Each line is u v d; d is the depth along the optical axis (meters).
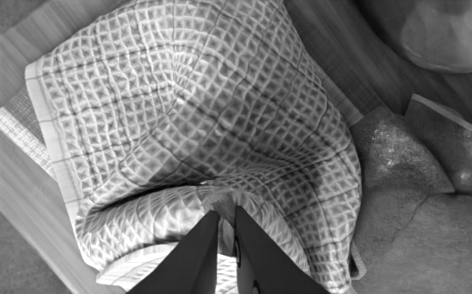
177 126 0.210
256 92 0.217
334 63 0.277
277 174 0.263
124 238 0.168
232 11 0.223
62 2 0.252
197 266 0.089
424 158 0.261
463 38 0.273
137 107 0.255
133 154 0.218
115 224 0.175
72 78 0.245
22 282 1.105
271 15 0.234
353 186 0.252
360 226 0.262
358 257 0.250
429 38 0.271
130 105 0.254
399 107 0.289
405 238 0.279
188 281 0.083
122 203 0.234
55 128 0.251
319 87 0.241
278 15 0.237
